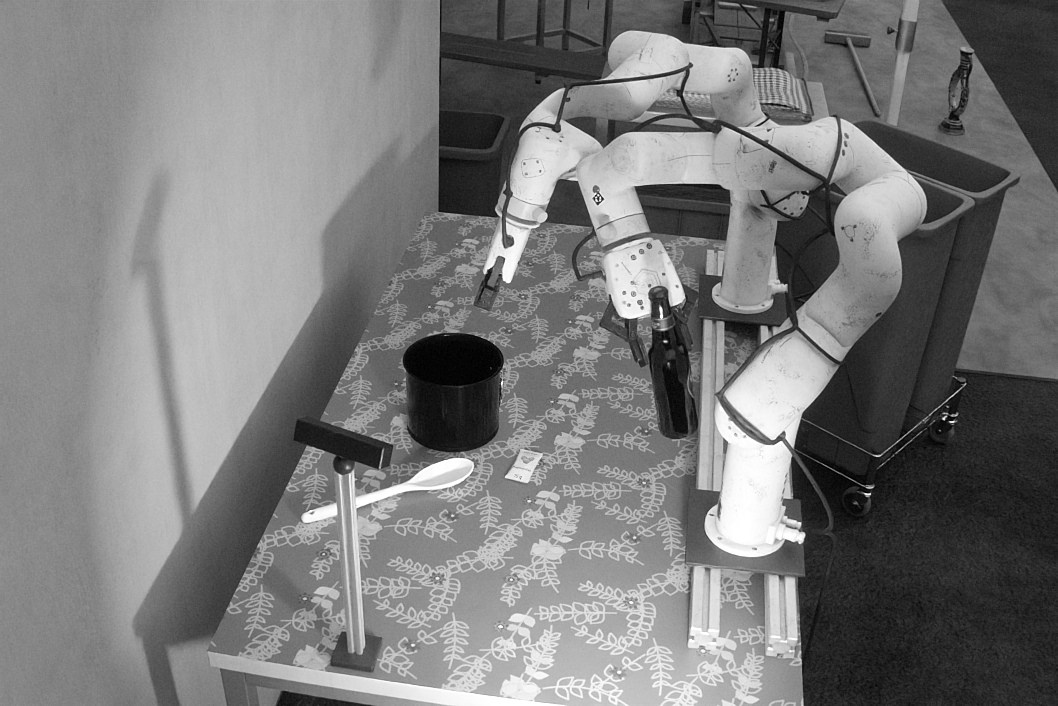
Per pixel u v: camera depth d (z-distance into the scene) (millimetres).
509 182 1845
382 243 3082
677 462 2032
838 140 1509
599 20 6969
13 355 1309
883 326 2886
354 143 2699
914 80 6344
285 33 2132
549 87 5913
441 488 1931
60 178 1376
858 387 3006
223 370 2017
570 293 2520
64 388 1444
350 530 1489
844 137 1528
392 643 1642
